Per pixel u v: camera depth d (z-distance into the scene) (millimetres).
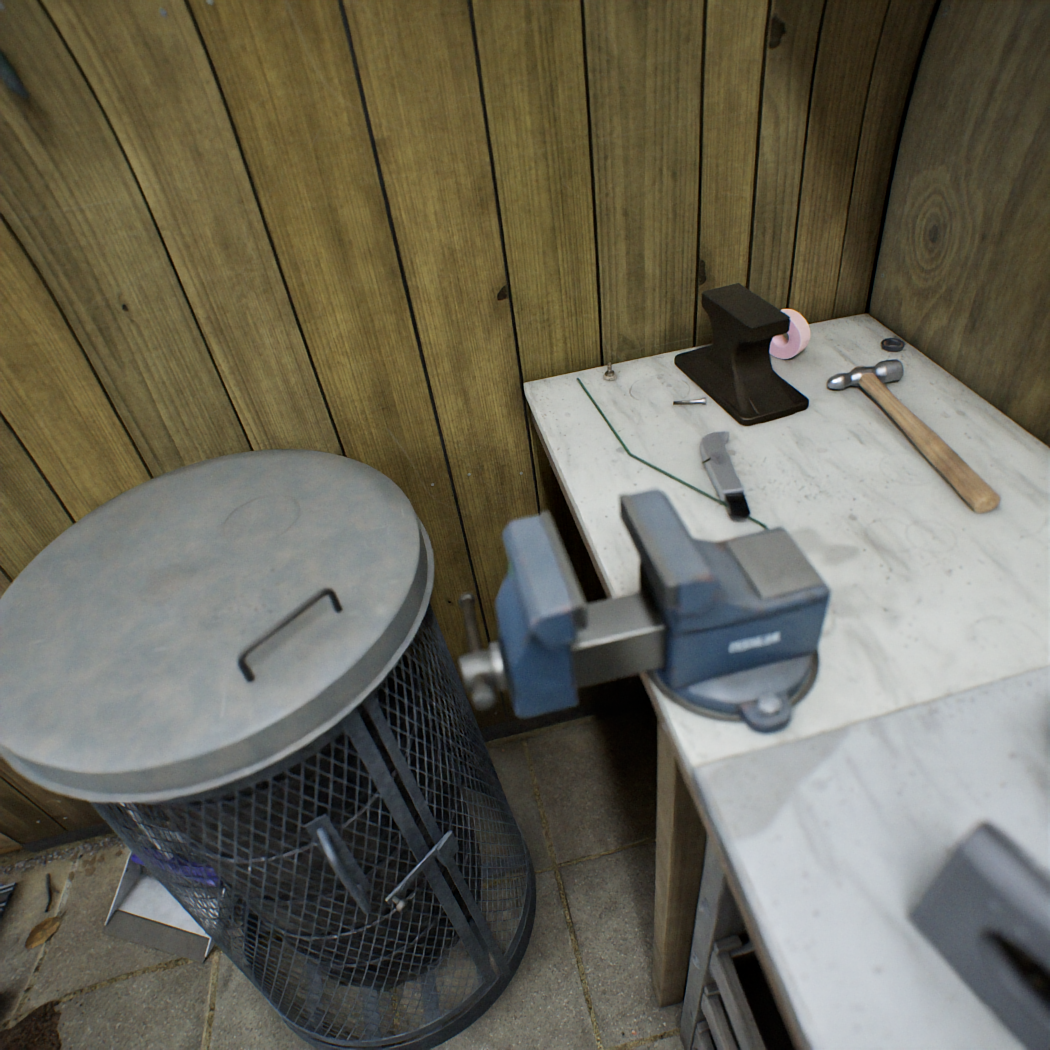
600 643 598
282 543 844
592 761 1658
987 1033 438
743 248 1045
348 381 1046
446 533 1270
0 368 923
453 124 859
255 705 673
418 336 1041
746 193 992
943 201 932
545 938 1382
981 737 579
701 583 524
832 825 541
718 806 563
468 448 1164
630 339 1101
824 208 1030
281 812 849
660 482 883
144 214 847
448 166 889
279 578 799
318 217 895
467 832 1294
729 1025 930
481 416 1131
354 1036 1284
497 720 1664
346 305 975
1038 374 848
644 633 601
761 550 624
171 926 1462
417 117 845
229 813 823
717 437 915
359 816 917
